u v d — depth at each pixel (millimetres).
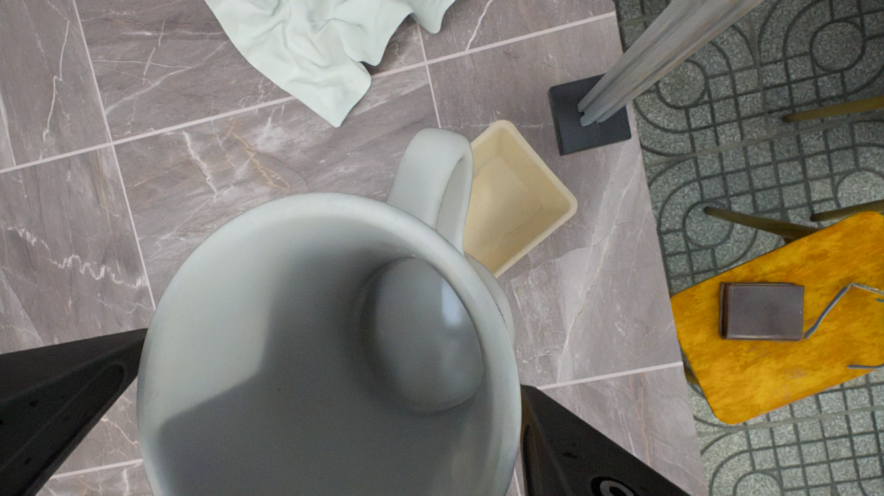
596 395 352
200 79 361
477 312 75
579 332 349
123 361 87
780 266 653
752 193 1052
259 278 105
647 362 346
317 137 356
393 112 350
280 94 356
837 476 1082
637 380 348
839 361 656
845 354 654
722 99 1043
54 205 380
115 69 367
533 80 338
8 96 377
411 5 321
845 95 1020
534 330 352
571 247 345
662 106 1056
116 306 382
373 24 322
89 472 396
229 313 103
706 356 672
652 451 351
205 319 97
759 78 1033
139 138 370
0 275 390
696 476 349
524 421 90
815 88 1025
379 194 355
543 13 334
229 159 364
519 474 362
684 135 1056
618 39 331
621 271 343
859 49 1011
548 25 335
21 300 390
